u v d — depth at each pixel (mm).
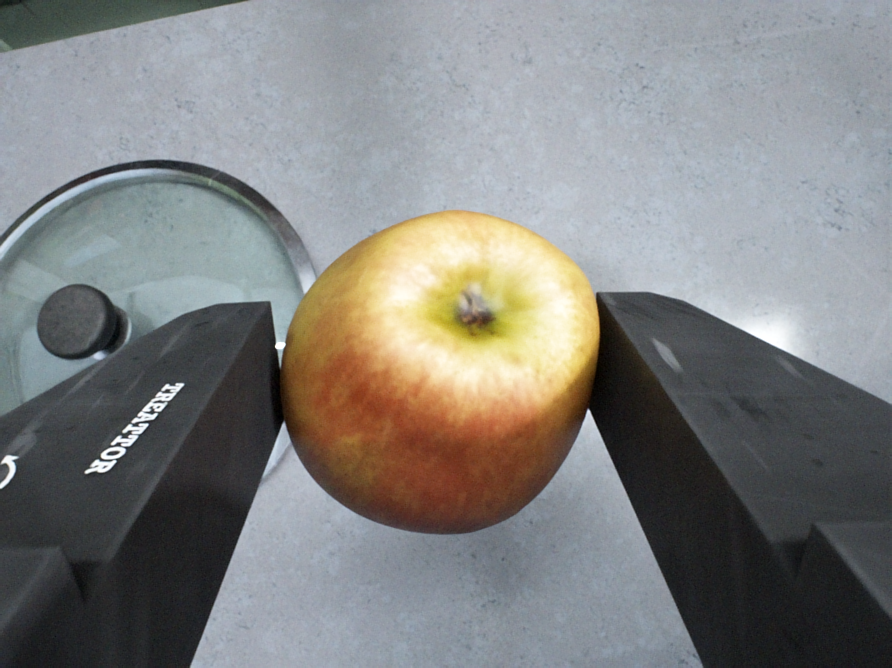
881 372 318
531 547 314
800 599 53
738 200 345
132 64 399
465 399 92
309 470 114
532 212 354
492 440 94
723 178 349
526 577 311
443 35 385
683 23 373
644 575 306
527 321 99
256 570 322
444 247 99
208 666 313
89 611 54
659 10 376
